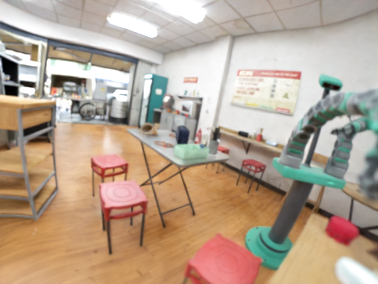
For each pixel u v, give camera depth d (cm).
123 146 333.4
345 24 154.6
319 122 69.0
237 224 153.5
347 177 159.7
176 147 112.7
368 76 141.7
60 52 496.4
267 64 253.4
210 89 345.3
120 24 308.2
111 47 419.8
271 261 101.5
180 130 140.0
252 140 256.6
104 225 112.2
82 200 141.1
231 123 320.4
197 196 197.4
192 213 161.8
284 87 231.6
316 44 183.2
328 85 86.2
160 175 236.3
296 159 92.4
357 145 151.6
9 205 94.0
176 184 218.6
